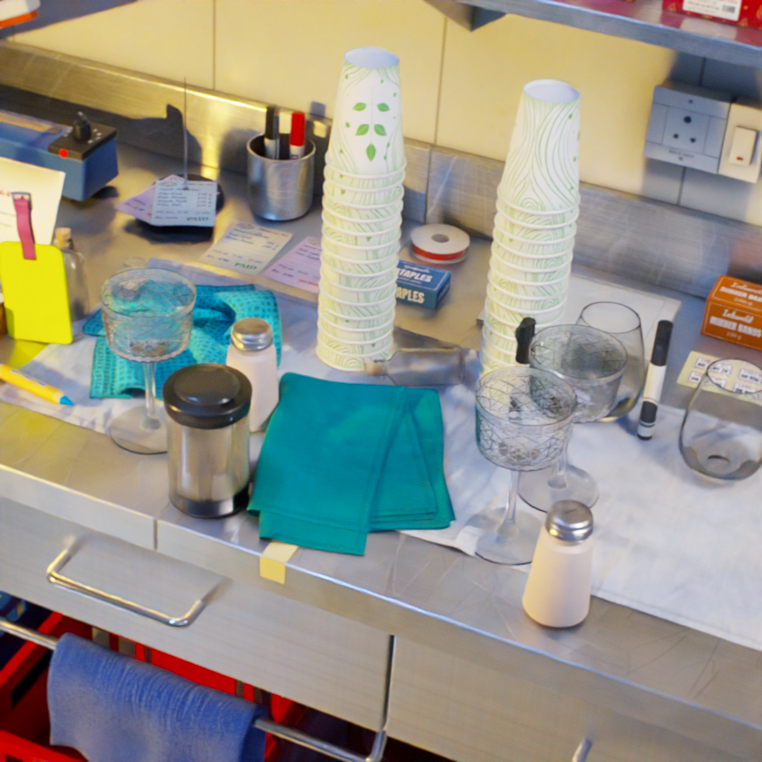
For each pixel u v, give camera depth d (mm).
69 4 1985
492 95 1810
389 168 1518
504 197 1492
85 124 1876
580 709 1359
